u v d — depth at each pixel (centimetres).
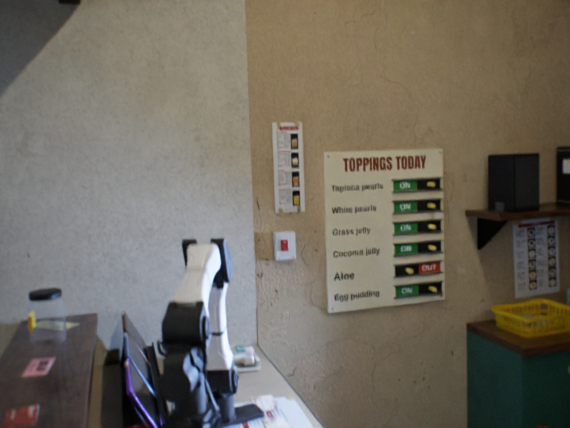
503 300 218.5
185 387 93.7
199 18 179.2
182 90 179.0
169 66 177.4
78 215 172.4
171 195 180.1
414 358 208.8
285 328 193.6
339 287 197.2
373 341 203.6
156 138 177.6
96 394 154.1
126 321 164.5
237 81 183.9
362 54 195.7
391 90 199.7
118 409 144.2
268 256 190.5
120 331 178.1
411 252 204.4
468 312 214.3
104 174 173.9
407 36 200.0
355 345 201.8
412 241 204.3
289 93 189.1
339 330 199.5
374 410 205.6
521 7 212.7
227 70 182.7
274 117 188.1
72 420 101.4
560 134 221.4
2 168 165.6
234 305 188.2
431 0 201.8
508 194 199.4
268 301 191.3
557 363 190.1
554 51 218.4
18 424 100.3
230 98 183.6
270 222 190.0
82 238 173.2
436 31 203.2
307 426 131.4
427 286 206.6
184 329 99.8
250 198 187.5
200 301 103.9
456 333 213.4
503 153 214.4
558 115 220.6
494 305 217.5
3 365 131.0
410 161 202.0
